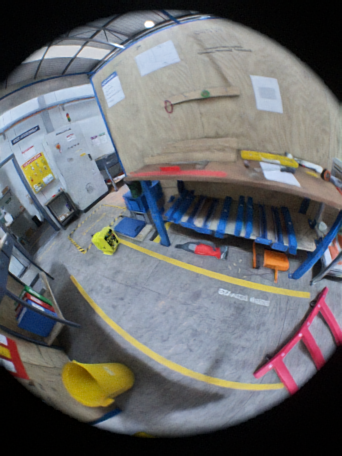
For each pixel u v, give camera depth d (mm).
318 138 285
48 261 1566
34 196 1657
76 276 1226
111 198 2626
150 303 876
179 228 1426
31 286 903
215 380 314
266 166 490
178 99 737
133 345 627
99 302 944
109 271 1199
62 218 2132
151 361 518
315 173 347
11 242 701
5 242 568
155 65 519
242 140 761
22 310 390
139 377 415
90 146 2462
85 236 1798
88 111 2010
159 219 1031
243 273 848
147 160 891
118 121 1155
